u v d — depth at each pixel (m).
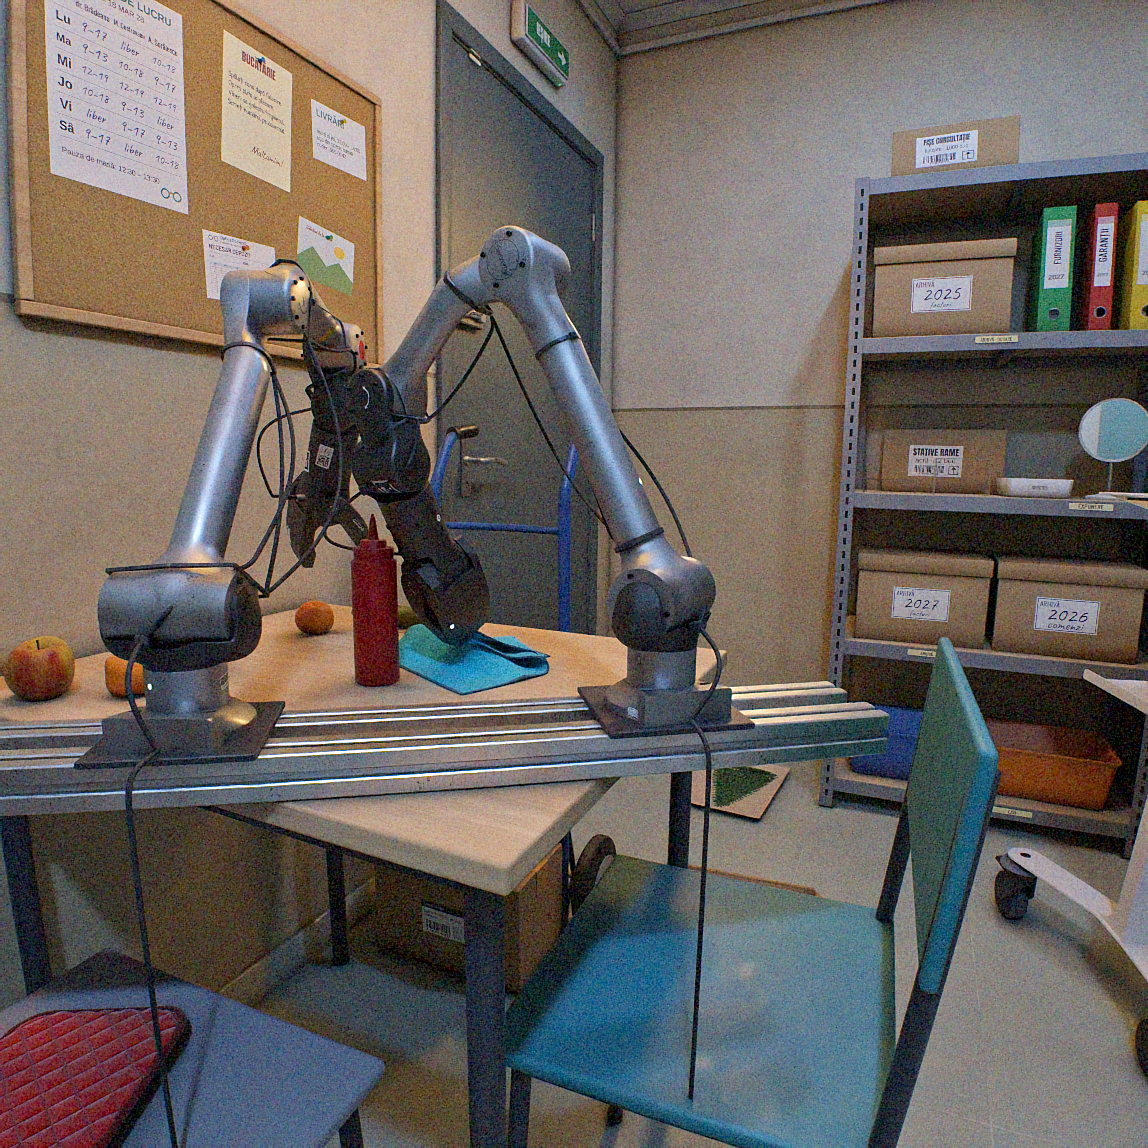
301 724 0.640
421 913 1.434
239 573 0.583
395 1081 1.159
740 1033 0.700
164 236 1.049
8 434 0.890
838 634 2.084
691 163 2.488
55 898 0.979
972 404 2.225
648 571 0.622
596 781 0.631
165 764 0.541
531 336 0.687
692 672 0.666
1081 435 1.894
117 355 1.013
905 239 2.242
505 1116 0.590
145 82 0.994
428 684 0.895
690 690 0.640
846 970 0.791
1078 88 1.990
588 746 0.621
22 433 0.905
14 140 0.844
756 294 2.457
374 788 0.588
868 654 2.058
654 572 0.622
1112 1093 1.112
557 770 0.618
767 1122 0.597
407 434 0.804
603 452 0.666
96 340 0.983
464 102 1.727
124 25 0.955
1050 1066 1.176
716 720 0.645
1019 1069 1.174
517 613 2.171
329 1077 0.638
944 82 2.133
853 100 2.247
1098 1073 1.155
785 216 2.383
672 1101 0.620
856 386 1.978
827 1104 0.614
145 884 1.109
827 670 2.520
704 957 0.816
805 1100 0.619
